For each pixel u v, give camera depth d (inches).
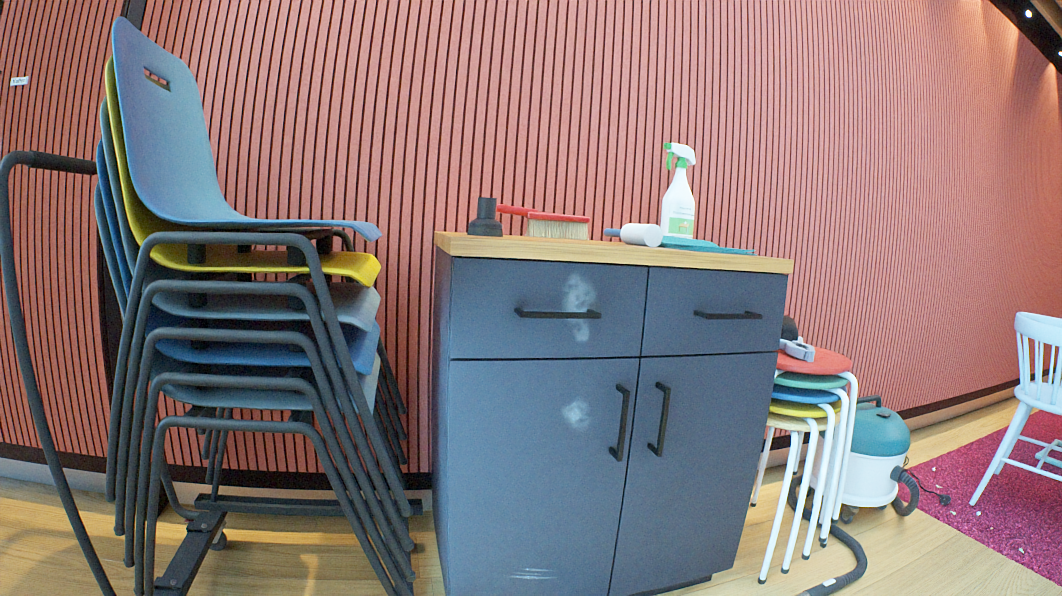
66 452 36.85
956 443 74.93
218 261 30.69
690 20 52.05
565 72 48.43
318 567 41.29
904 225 67.43
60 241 34.89
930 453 71.76
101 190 21.54
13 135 31.29
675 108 52.59
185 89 32.19
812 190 60.11
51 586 26.19
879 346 69.02
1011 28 77.10
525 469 33.50
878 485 50.60
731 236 56.89
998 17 74.67
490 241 30.52
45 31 30.77
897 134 65.02
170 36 36.00
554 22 47.33
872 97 62.20
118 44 20.94
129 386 22.11
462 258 30.34
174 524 41.64
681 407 36.67
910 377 73.17
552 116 48.68
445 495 33.51
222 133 39.37
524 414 32.92
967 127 71.86
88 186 35.36
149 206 22.50
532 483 33.82
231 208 37.16
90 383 37.51
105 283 37.19
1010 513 47.34
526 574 34.80
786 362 44.43
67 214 34.86
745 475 39.93
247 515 47.14
